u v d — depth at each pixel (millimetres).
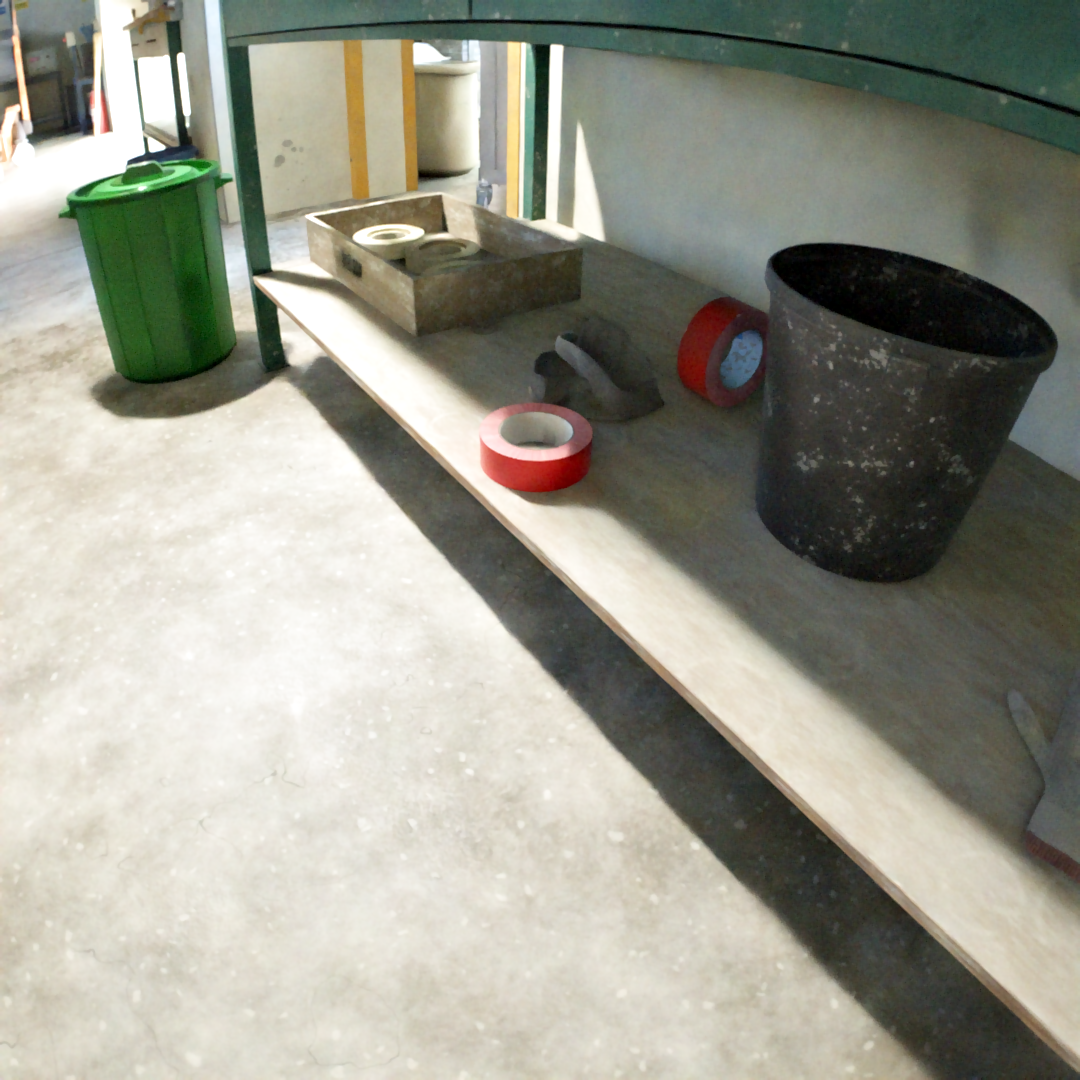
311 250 1345
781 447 655
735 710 551
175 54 2332
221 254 1371
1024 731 516
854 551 646
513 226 1273
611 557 690
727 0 319
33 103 6082
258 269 1309
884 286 709
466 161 2810
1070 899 404
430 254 1233
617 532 719
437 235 1459
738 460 826
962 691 560
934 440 547
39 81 5574
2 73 5290
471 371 984
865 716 543
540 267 1123
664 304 1198
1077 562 694
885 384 517
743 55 331
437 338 1068
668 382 972
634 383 946
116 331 1320
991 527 739
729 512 748
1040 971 367
